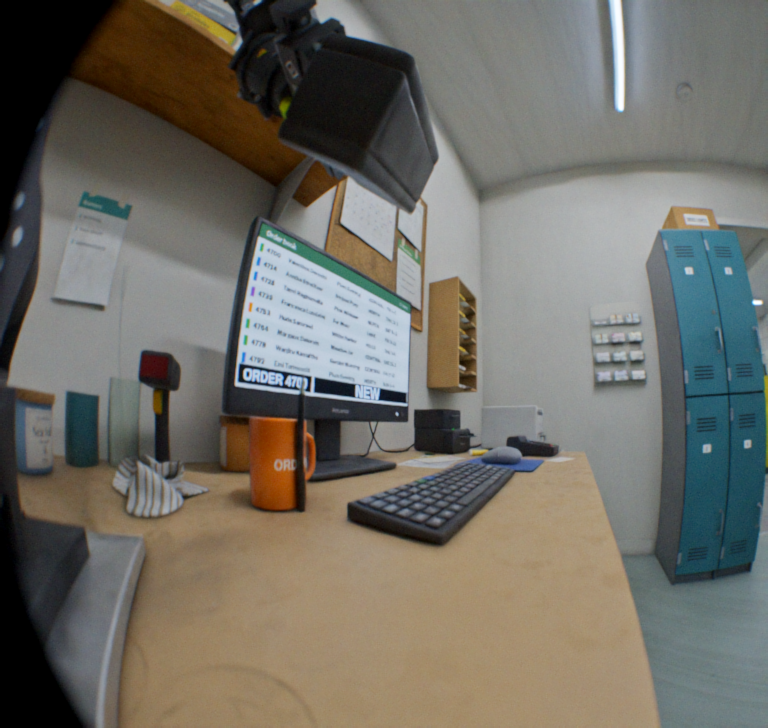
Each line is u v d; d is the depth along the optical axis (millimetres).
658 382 1510
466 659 99
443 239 1556
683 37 532
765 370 3438
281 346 442
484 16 841
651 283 1509
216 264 446
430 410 993
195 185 359
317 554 189
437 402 1420
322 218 741
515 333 2017
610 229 1726
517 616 129
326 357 538
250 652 75
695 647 543
